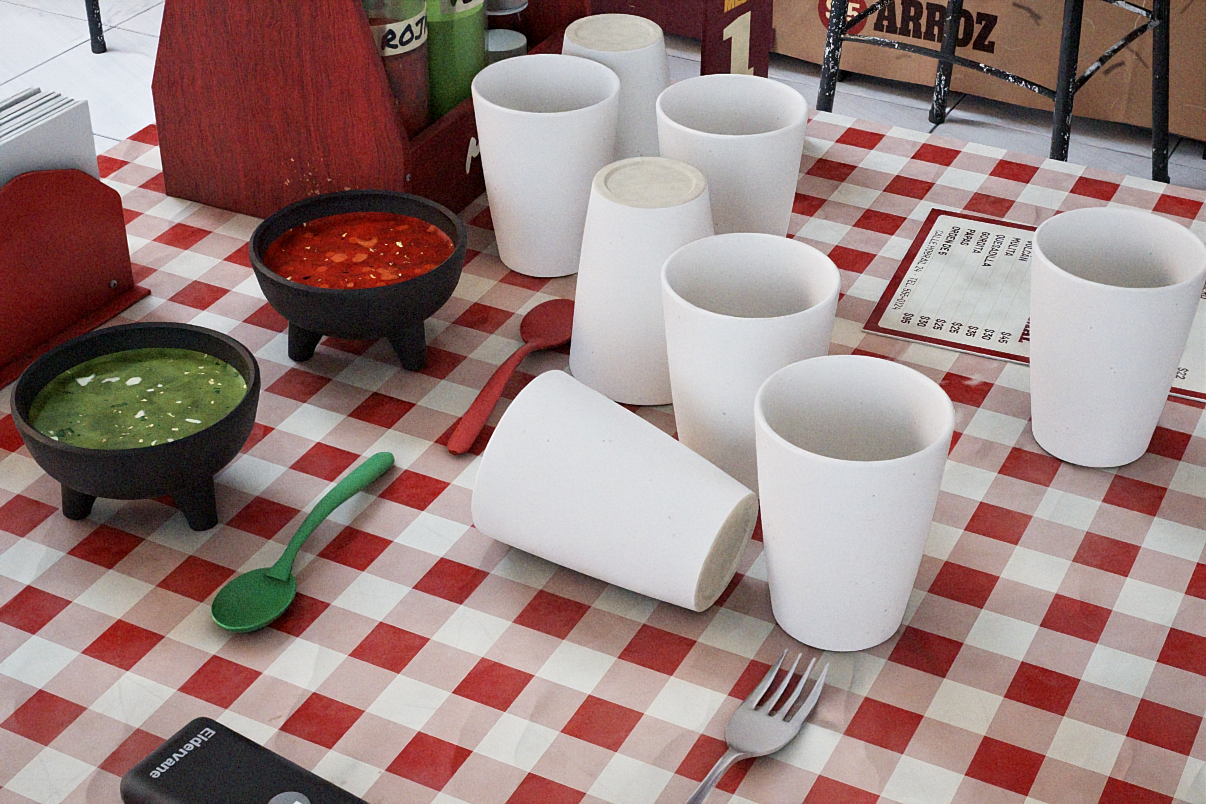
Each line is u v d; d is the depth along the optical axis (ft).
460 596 2.733
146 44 10.567
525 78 3.497
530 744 2.481
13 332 3.215
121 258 3.400
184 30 3.537
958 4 9.260
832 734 2.497
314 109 3.490
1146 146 9.505
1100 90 9.399
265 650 2.635
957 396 3.169
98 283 3.366
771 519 2.553
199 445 2.718
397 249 3.254
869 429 2.663
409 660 2.618
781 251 2.910
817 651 2.634
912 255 3.558
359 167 3.510
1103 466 2.990
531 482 2.646
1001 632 2.668
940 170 3.863
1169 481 2.968
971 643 2.648
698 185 3.048
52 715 2.525
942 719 2.521
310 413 3.125
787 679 2.571
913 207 3.729
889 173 3.852
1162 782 2.423
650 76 3.550
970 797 2.402
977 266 3.524
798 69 10.282
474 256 3.564
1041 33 9.385
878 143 3.967
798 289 2.917
